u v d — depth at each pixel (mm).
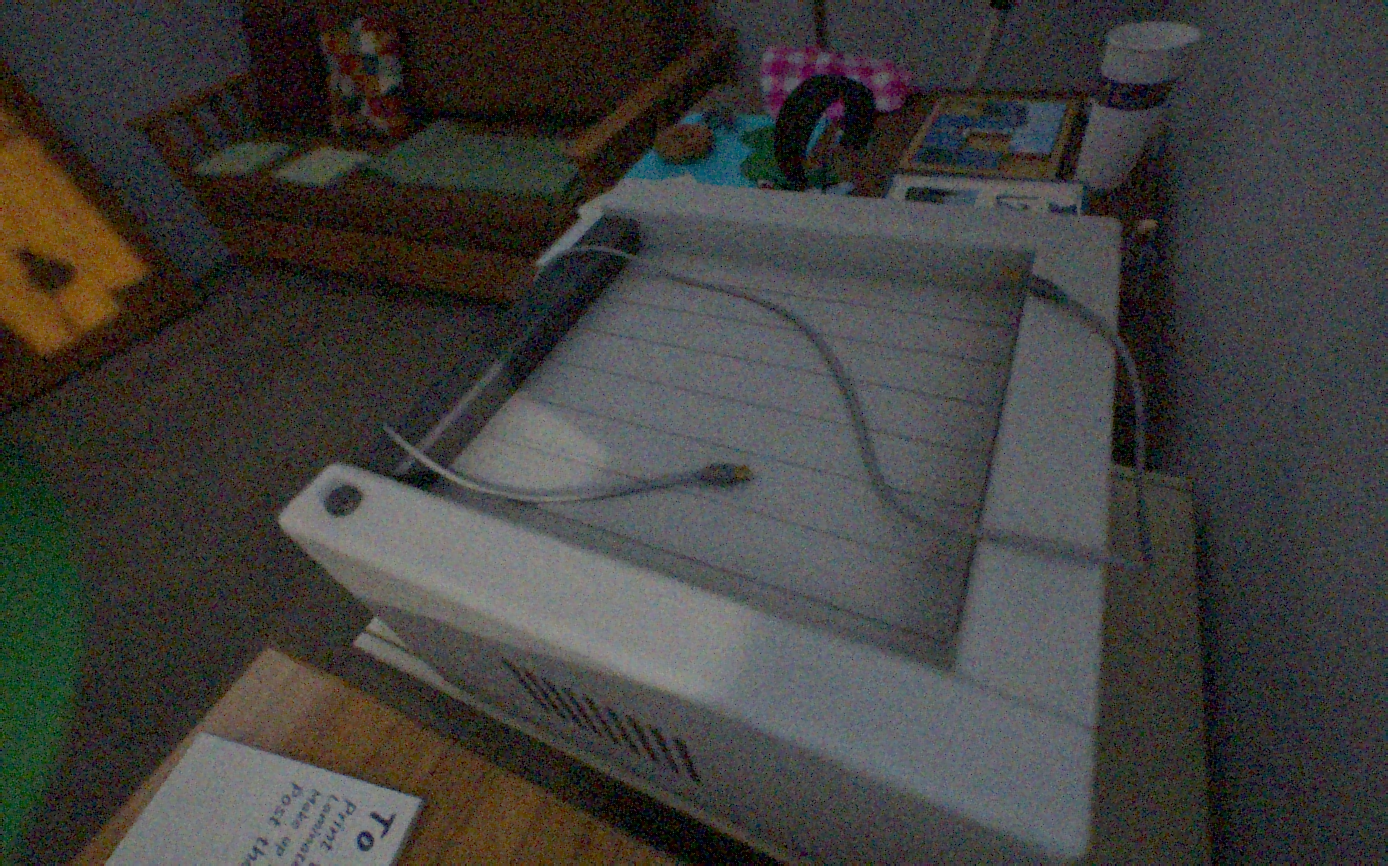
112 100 2209
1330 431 360
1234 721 379
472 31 1920
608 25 1733
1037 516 251
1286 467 396
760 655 226
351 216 1975
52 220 2004
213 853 373
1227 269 584
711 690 221
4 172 1884
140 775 1200
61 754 1250
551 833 363
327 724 426
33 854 1128
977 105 1023
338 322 2205
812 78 707
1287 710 333
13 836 89
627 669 233
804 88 700
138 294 2247
